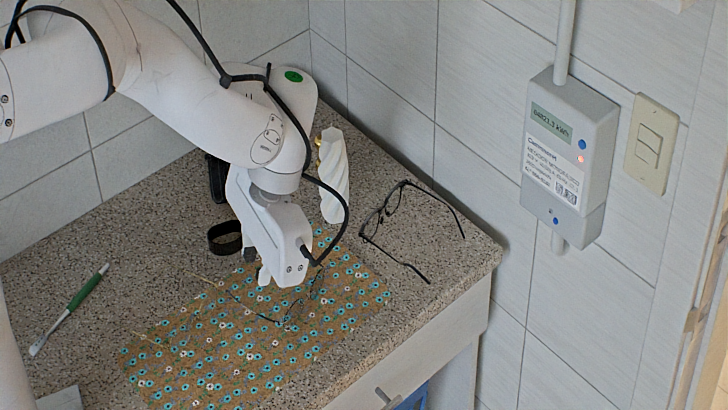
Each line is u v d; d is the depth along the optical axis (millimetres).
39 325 1541
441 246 1642
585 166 1357
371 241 1597
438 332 1640
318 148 1679
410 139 1784
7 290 1595
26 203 1628
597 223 1442
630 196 1393
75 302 1557
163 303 1567
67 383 1460
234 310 1548
